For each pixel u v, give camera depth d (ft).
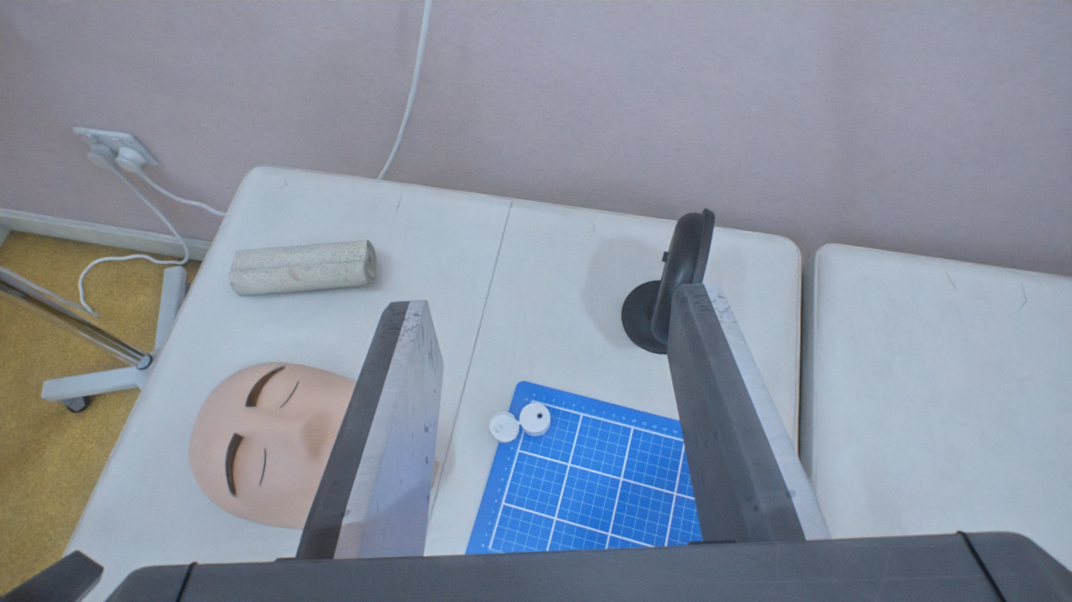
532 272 2.154
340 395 1.691
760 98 2.243
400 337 0.357
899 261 2.112
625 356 2.004
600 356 2.008
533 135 2.684
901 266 2.098
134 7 2.448
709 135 2.469
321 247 2.071
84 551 1.817
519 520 1.792
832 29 1.931
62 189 4.145
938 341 1.976
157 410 1.998
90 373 4.011
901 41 1.920
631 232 2.205
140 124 3.221
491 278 2.149
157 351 3.992
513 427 1.859
